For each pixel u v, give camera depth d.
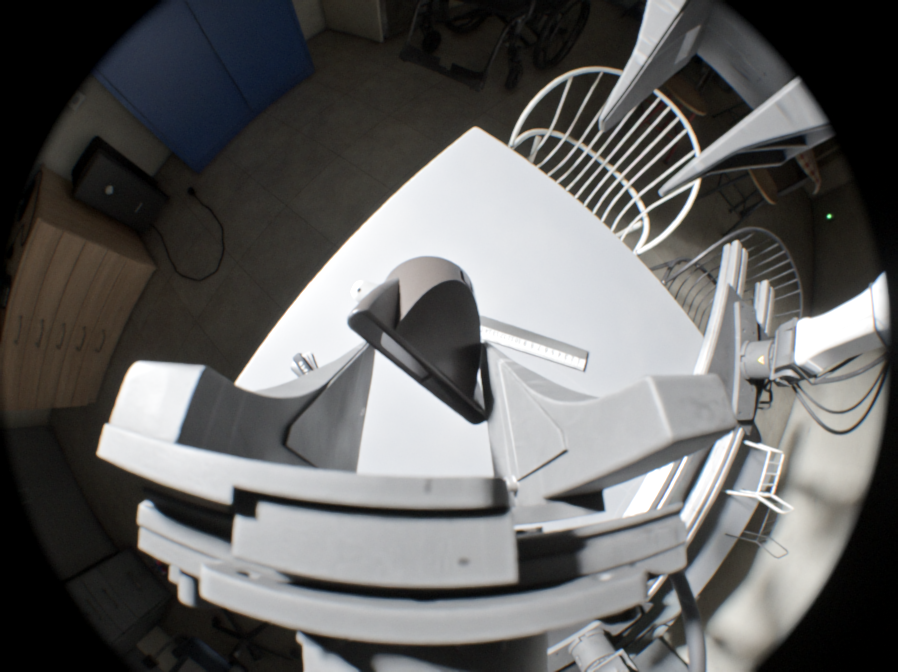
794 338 0.225
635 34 1.388
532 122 1.209
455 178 0.392
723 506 0.382
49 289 0.472
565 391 0.081
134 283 0.965
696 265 0.713
